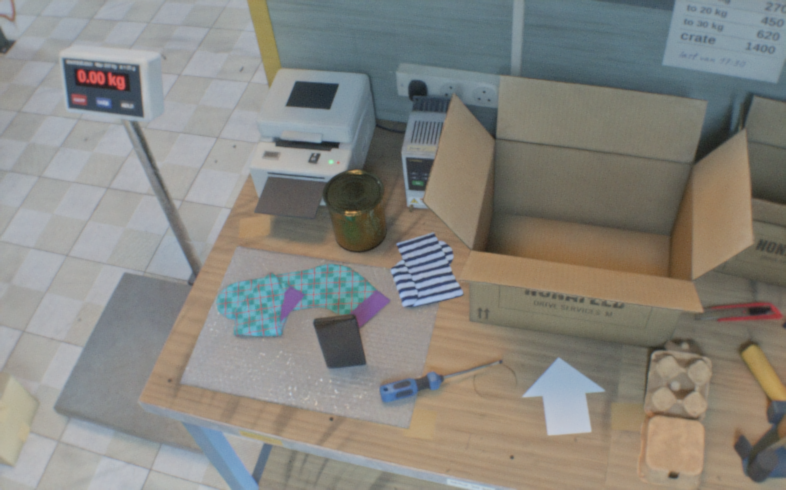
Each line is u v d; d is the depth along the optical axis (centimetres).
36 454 209.6
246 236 150.5
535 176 139.4
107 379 214.0
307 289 141.5
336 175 142.7
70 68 169.3
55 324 236.5
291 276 143.5
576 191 140.0
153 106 170.3
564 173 137.0
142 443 210.6
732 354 128.4
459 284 140.9
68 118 294.9
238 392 130.3
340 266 144.2
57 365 227.3
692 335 131.3
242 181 267.9
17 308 241.0
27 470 206.6
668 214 139.2
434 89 153.3
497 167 139.7
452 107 125.6
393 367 131.5
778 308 133.2
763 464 110.6
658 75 140.3
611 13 132.4
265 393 129.9
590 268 115.8
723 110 142.4
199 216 259.6
